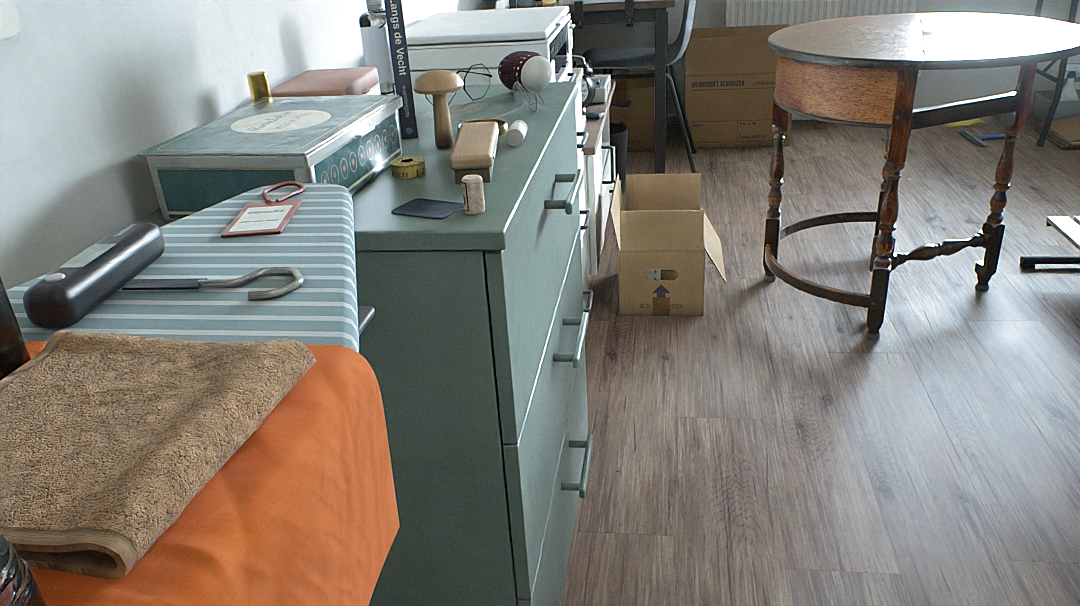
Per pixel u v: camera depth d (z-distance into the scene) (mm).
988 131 3936
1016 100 2213
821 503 1675
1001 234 2383
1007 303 2387
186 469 378
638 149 4002
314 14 1457
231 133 960
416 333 926
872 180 3417
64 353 491
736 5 4028
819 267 2690
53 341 501
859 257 2740
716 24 4203
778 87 2265
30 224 815
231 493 388
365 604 494
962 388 2013
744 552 1566
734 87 3841
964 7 4014
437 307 908
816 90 2091
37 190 823
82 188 886
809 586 1480
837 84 2038
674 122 4440
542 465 1169
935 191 3253
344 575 459
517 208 925
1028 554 1516
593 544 1610
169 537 363
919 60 1883
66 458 393
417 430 985
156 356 480
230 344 482
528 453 1051
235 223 729
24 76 805
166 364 471
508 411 957
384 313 921
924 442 1832
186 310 579
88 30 893
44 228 833
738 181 3515
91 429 415
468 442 982
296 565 403
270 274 624
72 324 563
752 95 3845
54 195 846
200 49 1106
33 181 818
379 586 1108
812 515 1645
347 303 576
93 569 342
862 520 1623
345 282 608
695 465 1811
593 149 2320
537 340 1114
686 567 1541
